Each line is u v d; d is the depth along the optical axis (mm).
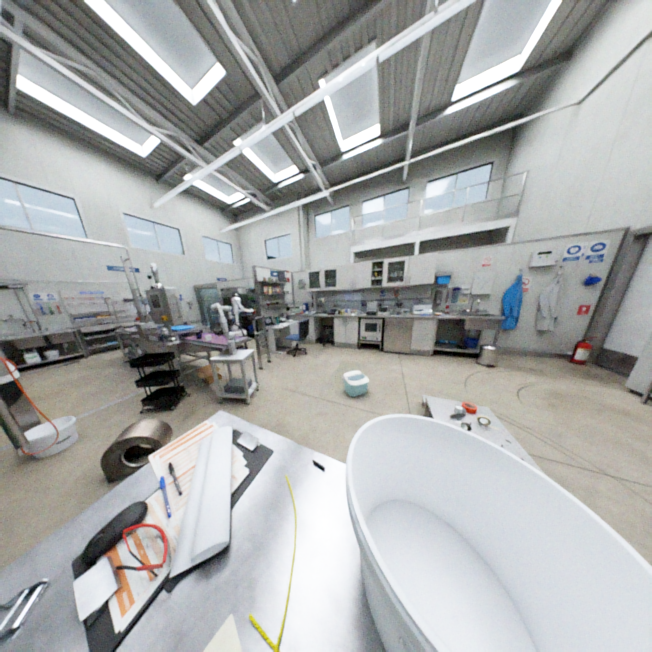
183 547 367
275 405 2213
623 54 2607
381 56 2409
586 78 3162
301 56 3308
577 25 3117
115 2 2764
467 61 3741
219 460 535
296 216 7971
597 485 1167
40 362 4060
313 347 4510
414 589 305
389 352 3845
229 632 277
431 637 146
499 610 281
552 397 2067
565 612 226
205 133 4749
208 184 7259
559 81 3698
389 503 429
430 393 2279
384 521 396
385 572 180
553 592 241
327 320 5076
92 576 332
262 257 9470
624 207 2521
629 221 2457
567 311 2907
